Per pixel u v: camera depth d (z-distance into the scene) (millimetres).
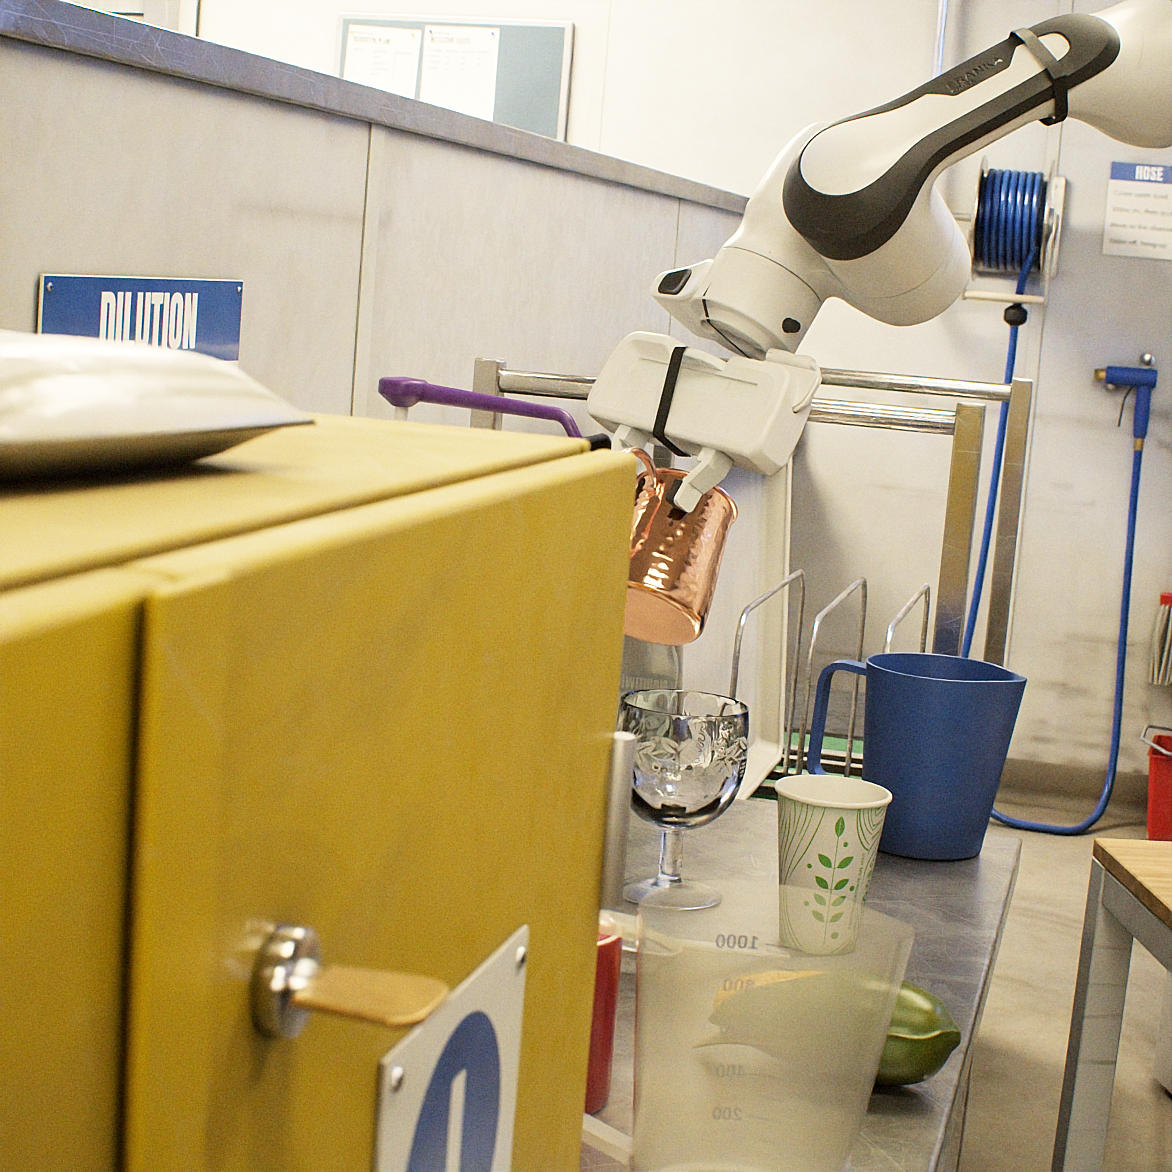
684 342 3093
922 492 5500
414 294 1948
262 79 1550
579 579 742
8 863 372
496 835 676
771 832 1715
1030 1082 3509
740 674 2453
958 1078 1200
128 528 470
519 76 5636
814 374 1486
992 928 1493
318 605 505
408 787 585
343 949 548
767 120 5495
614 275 2654
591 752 789
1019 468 2536
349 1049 561
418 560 572
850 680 5609
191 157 1470
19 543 435
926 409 1820
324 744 519
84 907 403
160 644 410
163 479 572
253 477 593
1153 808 5001
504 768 677
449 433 795
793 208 1452
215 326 1531
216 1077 475
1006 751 1672
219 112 1505
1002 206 5060
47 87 1268
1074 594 5424
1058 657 5454
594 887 818
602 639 785
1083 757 5466
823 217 1432
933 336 5445
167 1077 434
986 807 1670
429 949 620
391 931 585
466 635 622
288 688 492
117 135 1361
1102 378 5278
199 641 427
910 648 5556
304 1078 530
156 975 424
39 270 1286
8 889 373
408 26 5703
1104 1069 1717
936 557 5510
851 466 5543
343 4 5770
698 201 3050
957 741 1641
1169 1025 3478
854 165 1420
